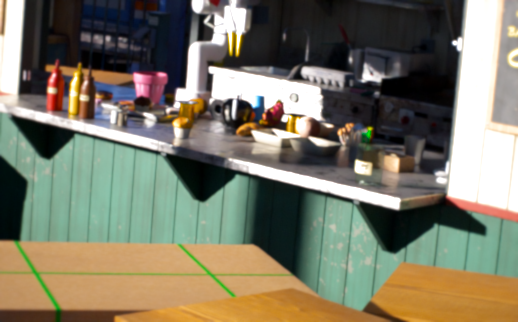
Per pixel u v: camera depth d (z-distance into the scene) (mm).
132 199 5963
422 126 7271
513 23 4716
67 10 9336
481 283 4338
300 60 8524
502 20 4742
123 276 3881
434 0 7900
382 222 5053
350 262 5247
